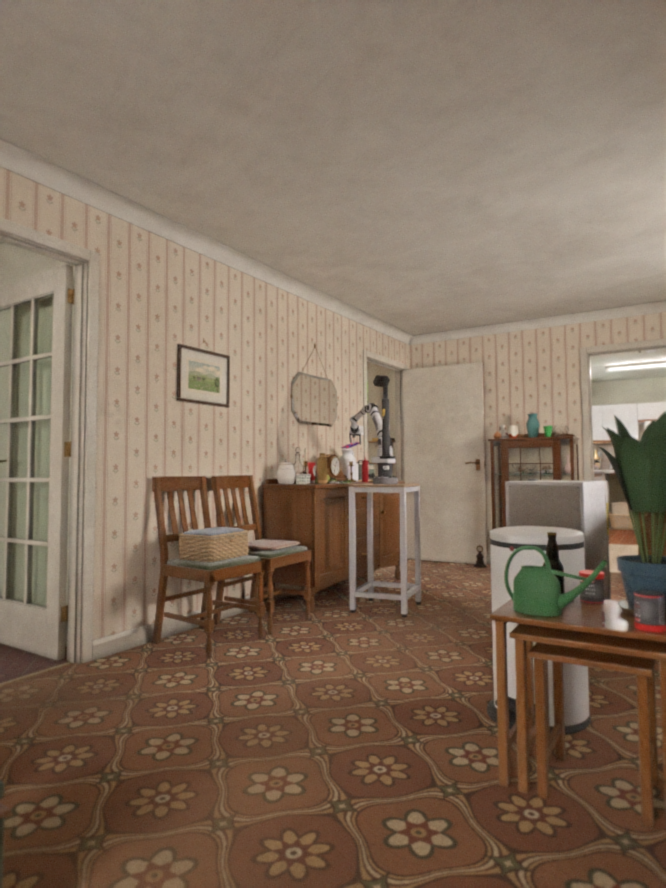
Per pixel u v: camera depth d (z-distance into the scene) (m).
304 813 1.574
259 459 4.051
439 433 5.897
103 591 2.947
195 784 1.724
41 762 1.861
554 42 1.963
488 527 5.772
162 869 1.356
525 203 3.150
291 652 2.971
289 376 4.393
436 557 5.849
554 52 2.010
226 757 1.885
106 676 2.641
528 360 5.645
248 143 2.555
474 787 1.697
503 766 1.702
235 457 3.838
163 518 3.179
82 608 2.835
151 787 1.709
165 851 1.421
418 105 2.297
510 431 5.414
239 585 3.825
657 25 1.891
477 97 2.250
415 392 6.048
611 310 5.239
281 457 4.270
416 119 2.388
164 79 2.134
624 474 1.731
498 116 2.372
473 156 2.673
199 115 2.351
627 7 1.816
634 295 4.838
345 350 5.130
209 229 3.459
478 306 5.131
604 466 9.487
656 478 1.672
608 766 1.812
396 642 3.131
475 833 1.483
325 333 4.855
